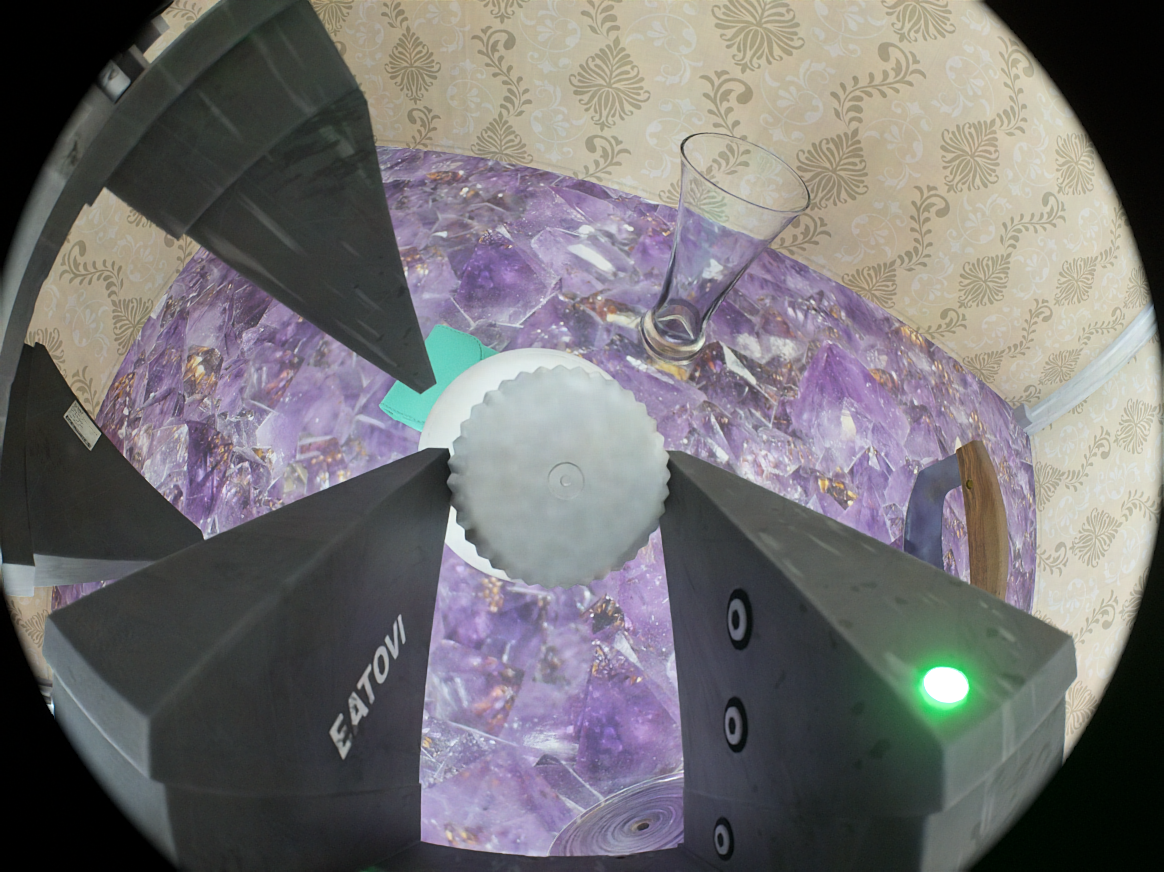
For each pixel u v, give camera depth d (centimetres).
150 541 7.5
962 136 19.0
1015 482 35.5
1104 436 20.5
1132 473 12.8
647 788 21.0
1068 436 29.3
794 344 38.1
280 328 33.7
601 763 23.1
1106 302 15.4
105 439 6.8
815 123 27.8
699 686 6.0
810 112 27.1
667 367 35.4
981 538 20.5
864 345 39.5
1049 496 31.8
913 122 21.6
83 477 5.4
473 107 38.7
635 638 26.9
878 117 23.6
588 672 25.7
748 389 35.4
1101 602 13.5
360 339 6.9
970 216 25.4
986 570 19.3
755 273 41.3
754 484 7.1
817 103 25.9
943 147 21.6
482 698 24.4
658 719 24.6
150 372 30.4
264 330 33.5
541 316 36.2
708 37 24.4
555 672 25.6
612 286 38.3
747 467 32.5
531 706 24.5
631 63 29.6
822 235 38.7
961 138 19.3
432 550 8.4
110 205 19.1
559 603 27.5
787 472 32.7
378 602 5.5
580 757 23.2
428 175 43.5
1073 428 28.3
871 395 36.9
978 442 22.5
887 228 33.4
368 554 5.3
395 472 7.6
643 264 39.8
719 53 25.6
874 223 33.9
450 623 26.2
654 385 34.6
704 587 6.4
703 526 6.7
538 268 38.4
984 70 10.8
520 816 20.8
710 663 5.7
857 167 29.5
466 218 40.6
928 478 28.5
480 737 23.2
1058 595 23.5
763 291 40.4
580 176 44.5
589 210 42.5
